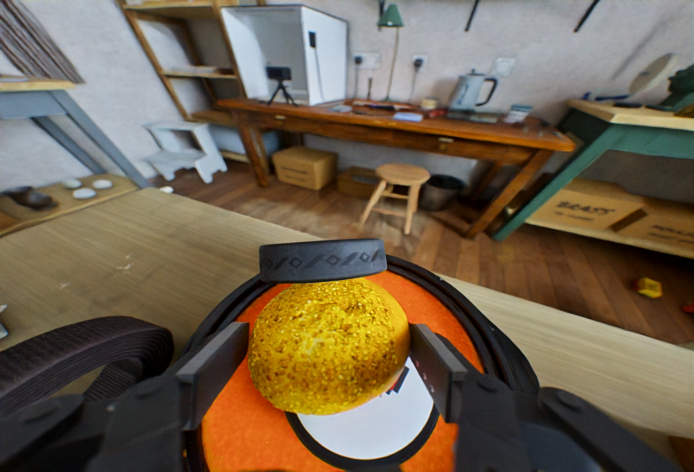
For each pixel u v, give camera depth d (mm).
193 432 94
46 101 918
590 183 1178
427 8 1080
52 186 1332
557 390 61
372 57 1295
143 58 1501
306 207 1546
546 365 163
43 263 220
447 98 1332
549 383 153
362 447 80
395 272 174
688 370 164
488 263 1172
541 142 792
